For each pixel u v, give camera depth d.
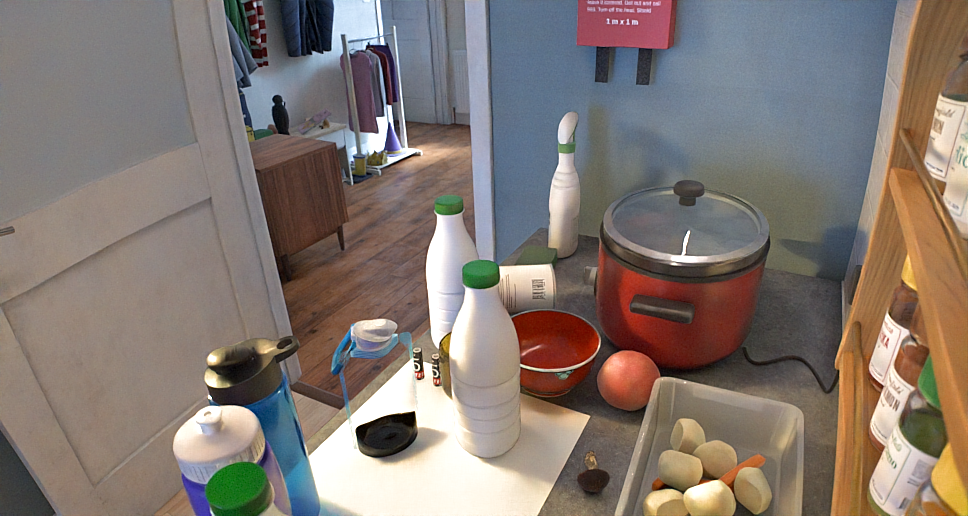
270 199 2.746
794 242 1.076
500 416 0.651
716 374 0.814
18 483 1.380
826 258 1.058
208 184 1.686
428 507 0.626
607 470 0.666
